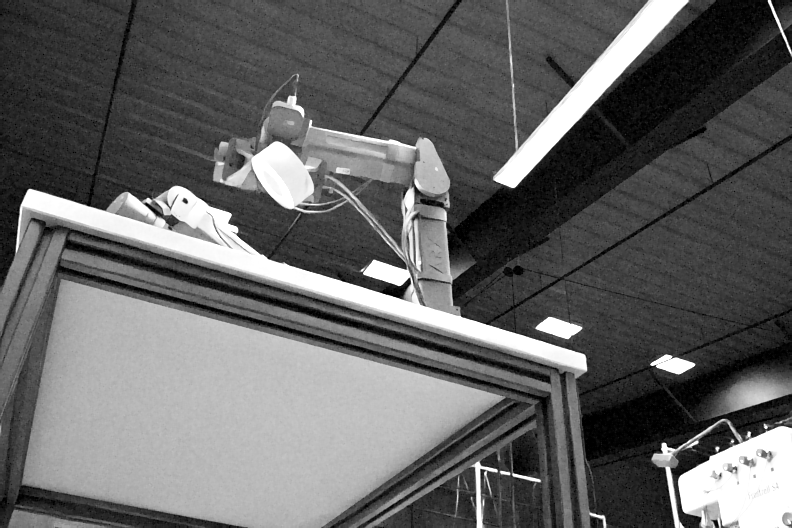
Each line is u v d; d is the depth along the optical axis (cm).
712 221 895.8
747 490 155.1
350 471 112.6
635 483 1794.7
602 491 1737.9
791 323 1102.2
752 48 583.7
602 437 1511.6
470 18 665.5
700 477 170.1
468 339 79.5
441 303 107.6
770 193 839.6
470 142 815.7
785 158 781.5
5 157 949.2
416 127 810.7
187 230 127.6
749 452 158.7
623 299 1099.9
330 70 749.0
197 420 100.2
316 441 104.0
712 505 166.2
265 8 682.2
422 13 668.5
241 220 1021.3
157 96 808.0
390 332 76.6
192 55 746.5
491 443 93.8
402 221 980.8
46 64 789.4
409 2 663.2
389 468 110.8
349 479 115.3
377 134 827.3
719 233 918.5
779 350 1179.8
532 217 822.1
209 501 127.3
